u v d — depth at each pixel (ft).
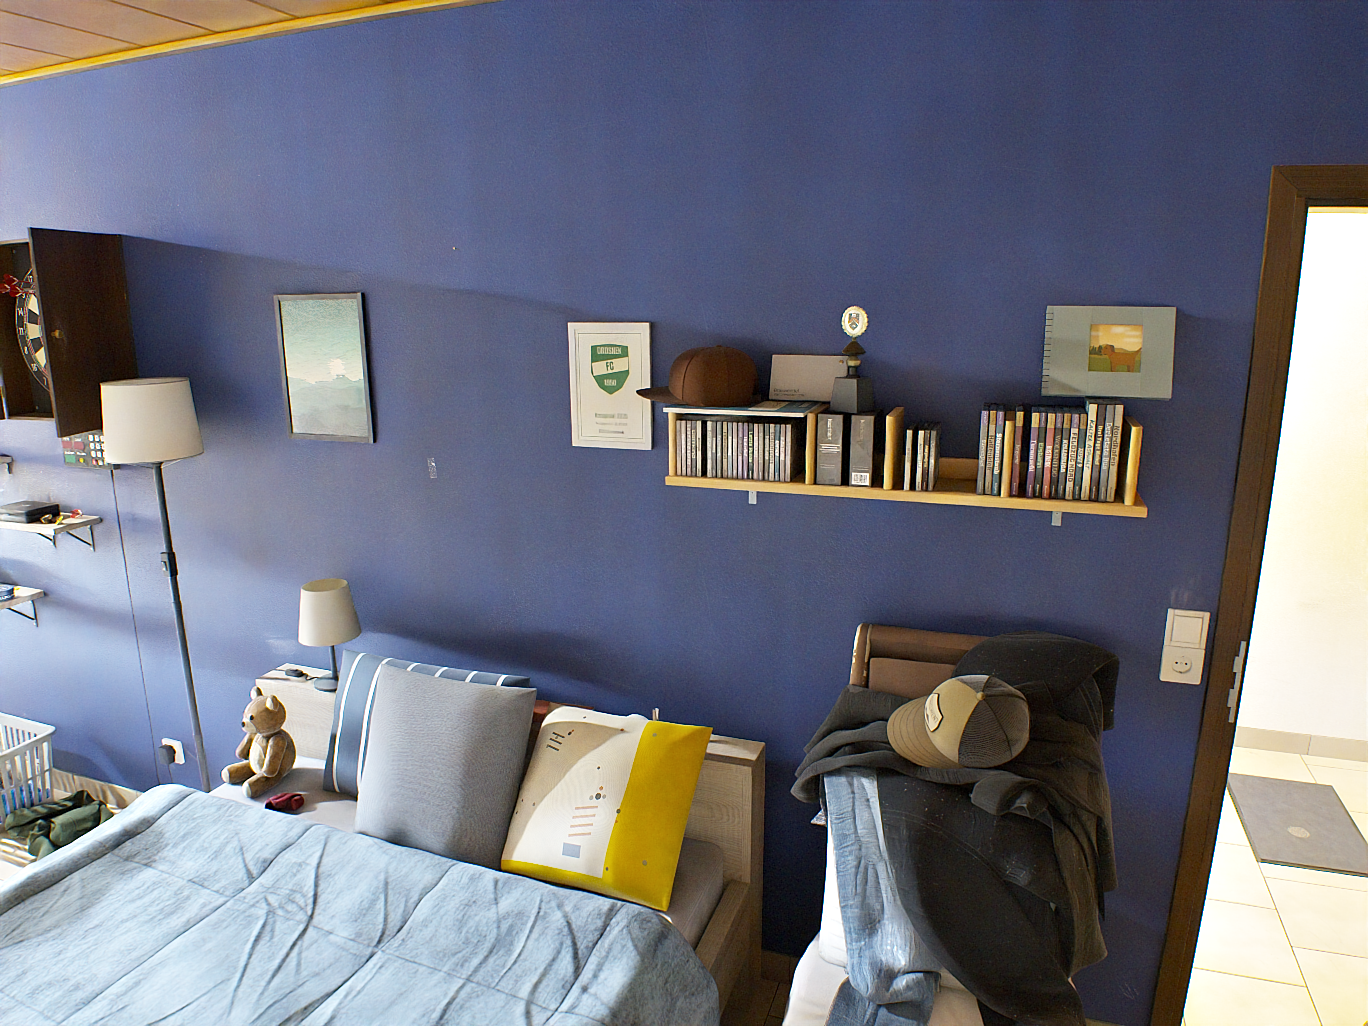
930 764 5.718
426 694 7.061
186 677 8.729
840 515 6.753
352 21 7.133
